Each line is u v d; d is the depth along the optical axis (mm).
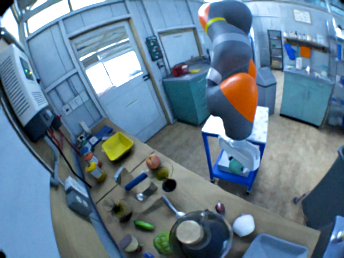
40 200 128
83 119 1461
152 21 1566
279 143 1523
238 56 322
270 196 1075
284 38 1249
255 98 304
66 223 246
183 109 2244
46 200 147
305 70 1162
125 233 451
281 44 2745
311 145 1252
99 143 1112
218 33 329
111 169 801
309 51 1021
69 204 336
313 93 1162
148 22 1575
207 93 373
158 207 531
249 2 2516
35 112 317
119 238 432
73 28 900
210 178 1384
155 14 1578
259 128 801
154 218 492
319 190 530
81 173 956
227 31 307
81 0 944
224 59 340
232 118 349
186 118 2355
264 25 2890
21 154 138
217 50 342
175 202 533
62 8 800
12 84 186
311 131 1407
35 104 313
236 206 440
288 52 1338
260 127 805
